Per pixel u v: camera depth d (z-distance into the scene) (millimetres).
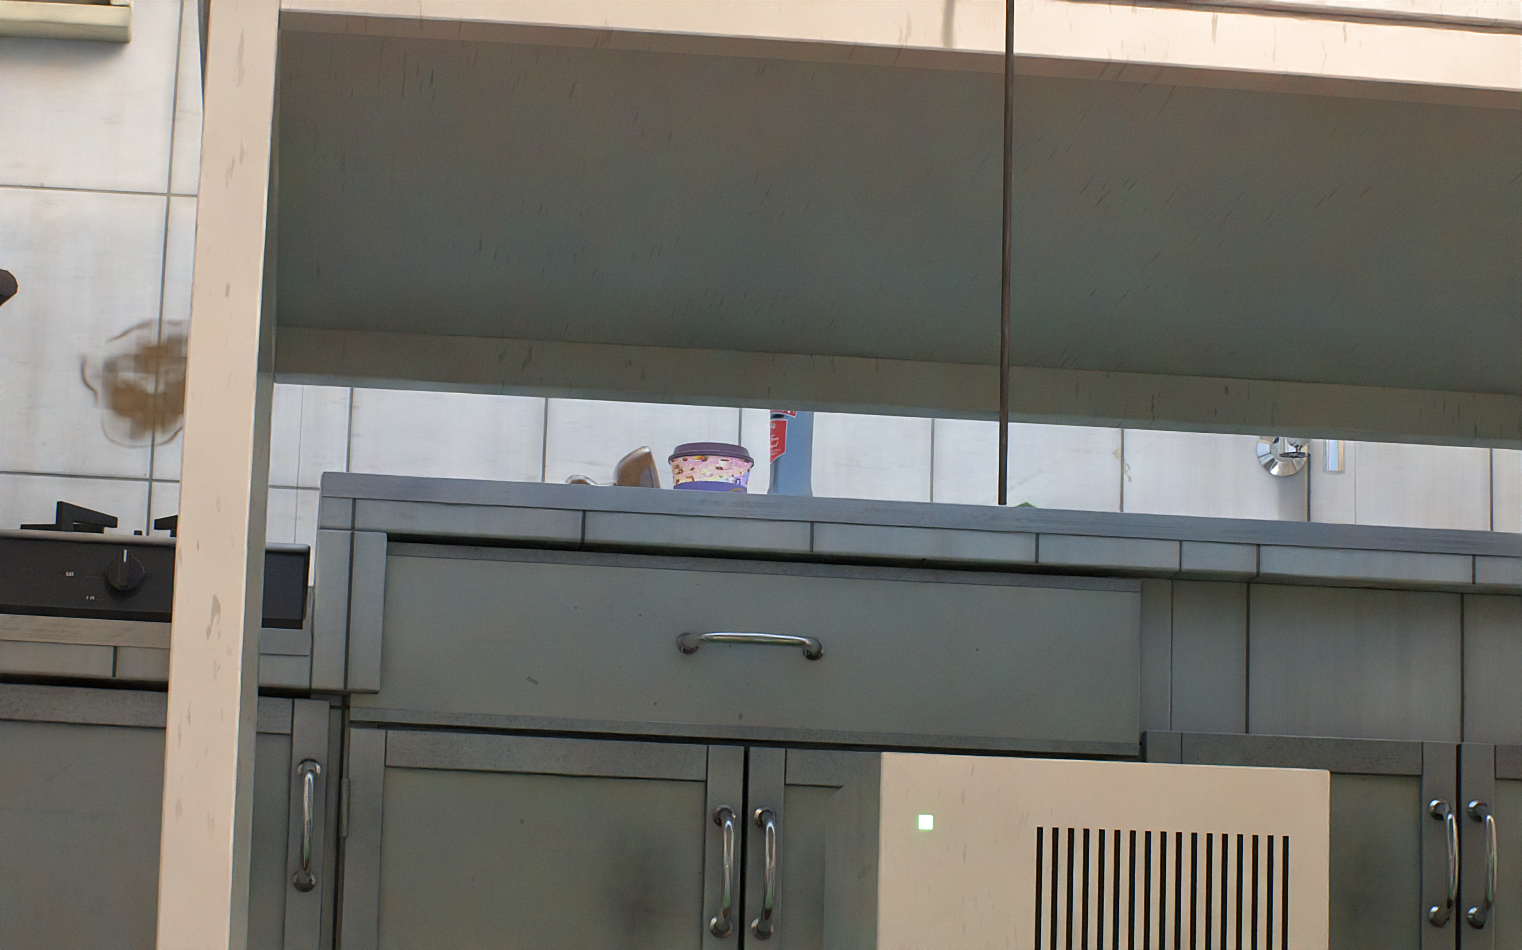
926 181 2876
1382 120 2694
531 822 3509
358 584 3509
